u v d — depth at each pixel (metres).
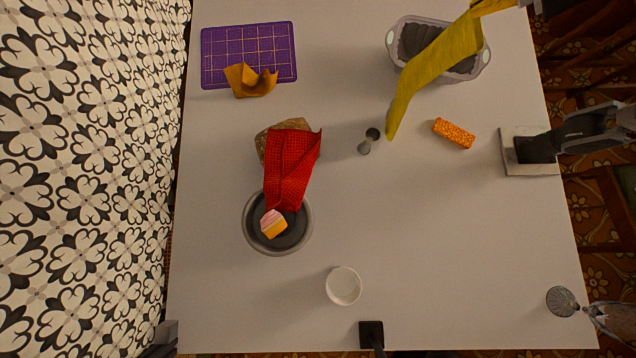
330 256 0.582
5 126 0.288
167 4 0.626
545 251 0.581
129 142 0.486
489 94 0.658
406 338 0.548
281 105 0.656
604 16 1.159
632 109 0.414
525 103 0.652
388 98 0.658
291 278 0.573
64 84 0.358
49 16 0.339
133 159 0.485
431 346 0.544
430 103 0.654
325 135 0.639
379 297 0.564
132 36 0.496
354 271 0.524
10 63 0.297
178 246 0.589
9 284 0.293
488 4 0.267
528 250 0.582
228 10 0.714
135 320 0.481
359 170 0.621
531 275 0.571
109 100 0.431
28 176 0.316
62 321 0.347
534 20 1.664
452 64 0.332
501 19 0.701
